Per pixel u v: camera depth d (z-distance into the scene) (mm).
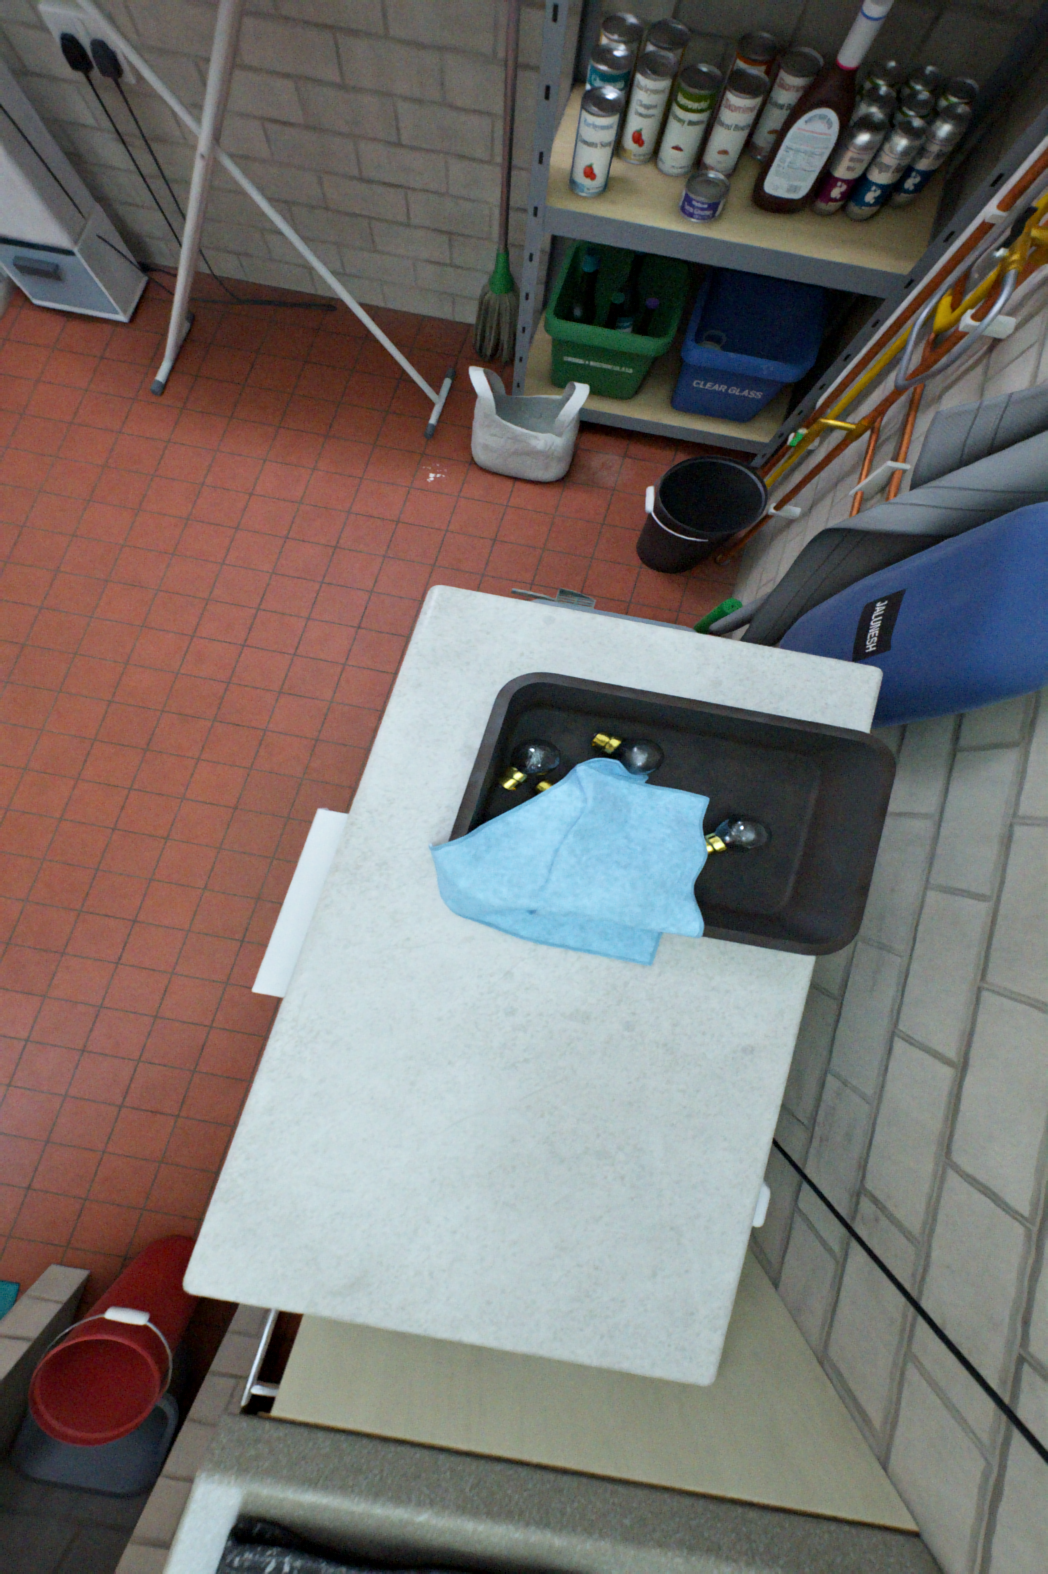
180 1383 1064
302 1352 417
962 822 524
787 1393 455
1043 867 439
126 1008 1209
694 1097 418
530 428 1325
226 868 1251
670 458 1406
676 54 807
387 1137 408
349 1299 394
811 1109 592
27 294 1363
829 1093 575
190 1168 1174
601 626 461
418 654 453
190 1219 1162
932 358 730
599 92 787
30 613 1310
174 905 1238
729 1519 363
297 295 1432
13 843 1245
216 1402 954
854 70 720
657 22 802
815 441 1142
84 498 1349
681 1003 426
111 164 1201
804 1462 406
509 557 1361
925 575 504
